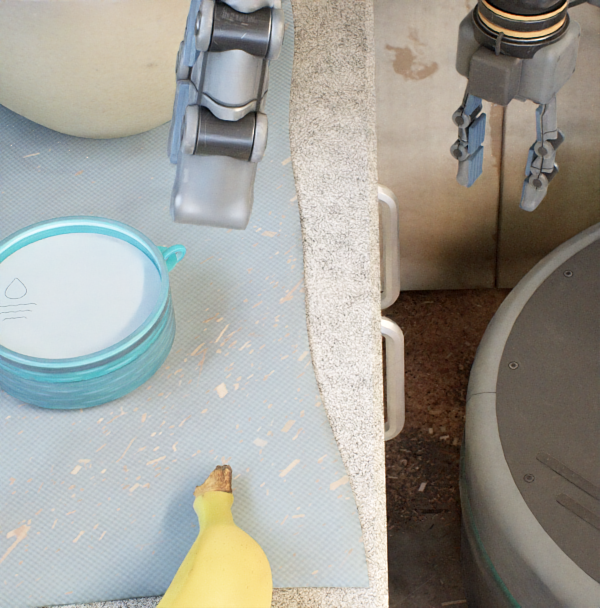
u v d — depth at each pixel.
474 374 1.463
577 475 1.380
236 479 0.657
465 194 1.745
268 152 0.776
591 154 1.701
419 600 1.612
